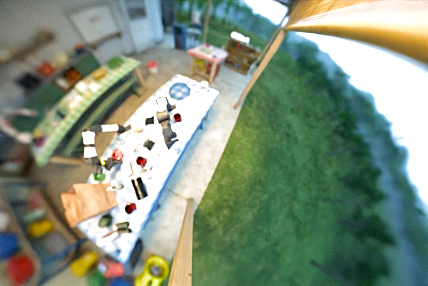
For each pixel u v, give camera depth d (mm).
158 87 1942
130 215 522
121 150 700
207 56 1678
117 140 717
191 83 1236
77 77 907
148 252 776
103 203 385
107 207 398
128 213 481
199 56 1694
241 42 2079
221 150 1765
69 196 227
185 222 626
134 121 839
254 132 2162
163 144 849
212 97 1221
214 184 1504
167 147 590
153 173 717
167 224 1063
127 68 1079
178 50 2826
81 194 266
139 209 570
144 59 2244
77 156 894
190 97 1135
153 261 681
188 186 1390
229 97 2347
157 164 767
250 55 2392
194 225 1161
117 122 1396
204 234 1150
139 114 882
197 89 1215
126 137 758
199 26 2146
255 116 2373
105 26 944
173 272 193
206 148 1708
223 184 1567
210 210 1342
